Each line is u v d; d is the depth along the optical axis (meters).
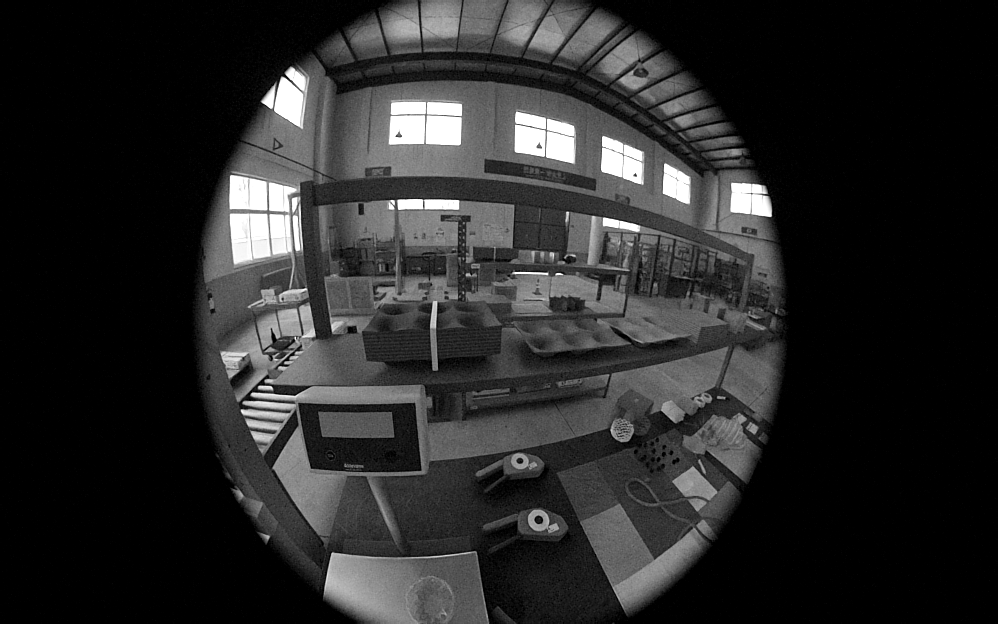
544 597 0.396
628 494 0.652
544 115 9.443
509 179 10.157
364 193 0.487
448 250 10.602
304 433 0.293
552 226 11.651
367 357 0.419
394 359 0.434
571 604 0.368
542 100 9.174
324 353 0.489
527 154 9.934
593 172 10.800
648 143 10.790
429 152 9.068
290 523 0.391
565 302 2.169
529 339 0.556
